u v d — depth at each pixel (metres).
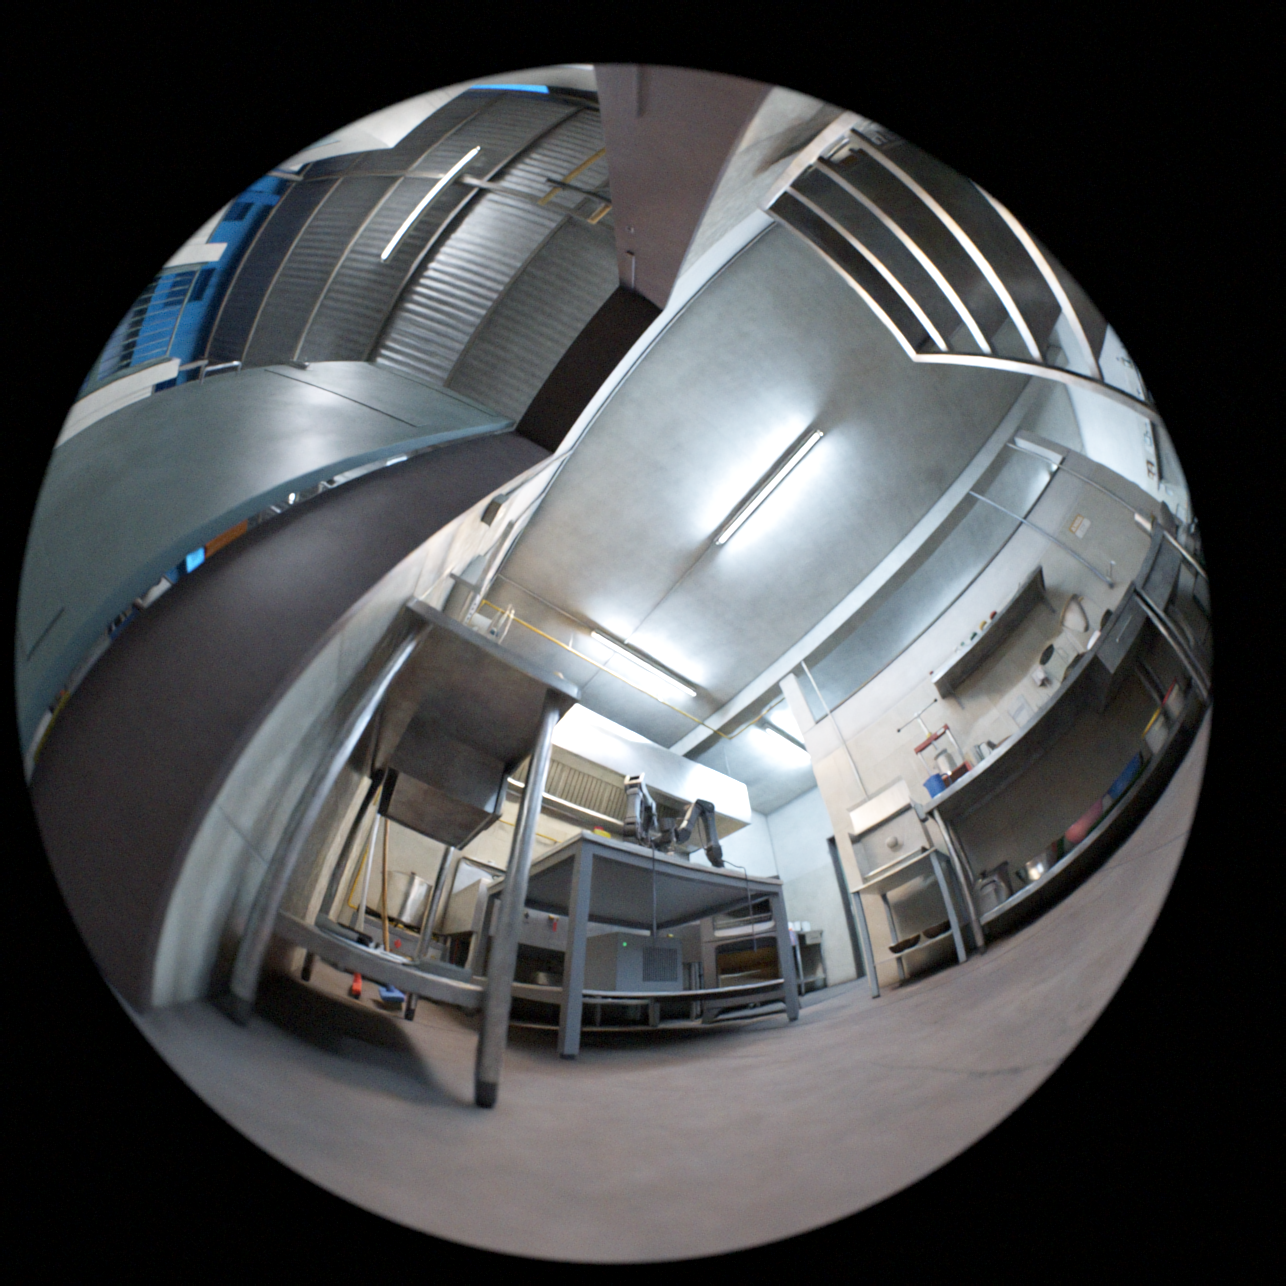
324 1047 0.192
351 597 0.412
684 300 1.481
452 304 1.581
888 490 2.297
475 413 1.220
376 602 0.515
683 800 3.185
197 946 0.114
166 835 0.112
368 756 1.075
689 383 2.012
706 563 2.880
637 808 1.526
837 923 3.373
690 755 4.074
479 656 0.813
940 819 1.107
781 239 1.137
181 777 0.151
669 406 2.130
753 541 2.731
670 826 1.610
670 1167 0.089
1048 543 1.184
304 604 0.353
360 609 0.438
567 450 2.251
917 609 2.964
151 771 0.125
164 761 0.142
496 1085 0.240
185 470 0.233
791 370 1.851
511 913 0.458
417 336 1.710
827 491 2.398
